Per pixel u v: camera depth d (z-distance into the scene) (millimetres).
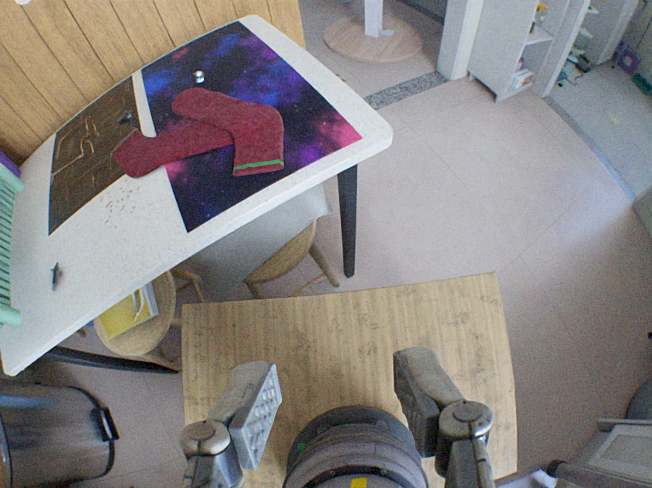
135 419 989
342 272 1162
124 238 424
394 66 1609
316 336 502
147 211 437
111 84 637
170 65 601
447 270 1121
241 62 559
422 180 1282
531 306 1020
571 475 161
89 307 384
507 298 1048
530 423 839
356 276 1150
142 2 499
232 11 661
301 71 527
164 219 427
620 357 842
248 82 526
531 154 1292
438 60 1500
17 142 541
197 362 500
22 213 495
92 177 489
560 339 946
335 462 241
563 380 877
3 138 493
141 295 680
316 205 755
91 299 389
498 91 1370
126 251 414
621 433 548
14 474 384
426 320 492
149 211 437
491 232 1159
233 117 465
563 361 908
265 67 540
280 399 93
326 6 2026
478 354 457
